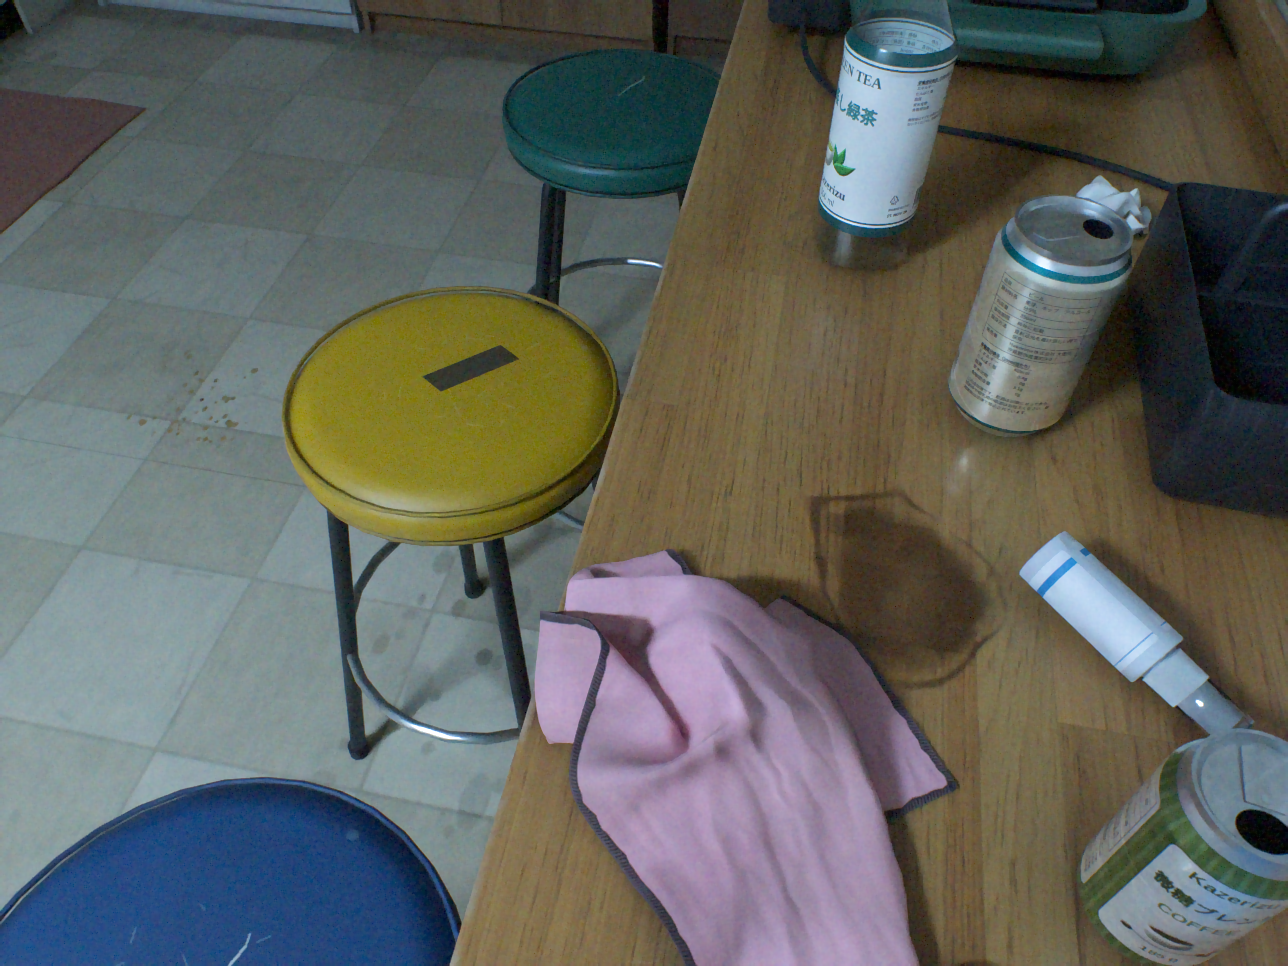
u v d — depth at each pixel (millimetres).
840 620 472
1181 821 311
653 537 504
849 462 540
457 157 2438
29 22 2835
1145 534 509
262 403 1851
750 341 607
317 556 1614
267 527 1653
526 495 869
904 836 402
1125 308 633
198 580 1580
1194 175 741
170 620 1529
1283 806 306
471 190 2341
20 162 2388
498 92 2660
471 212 2279
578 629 418
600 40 2786
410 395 940
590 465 913
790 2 847
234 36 2863
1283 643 466
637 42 2769
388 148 2462
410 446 897
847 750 398
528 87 1350
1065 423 563
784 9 853
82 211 2263
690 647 410
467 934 375
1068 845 400
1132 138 776
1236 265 519
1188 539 507
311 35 2873
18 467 1736
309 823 664
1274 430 475
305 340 1972
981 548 502
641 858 393
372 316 1022
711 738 378
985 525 512
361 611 1544
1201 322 506
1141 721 438
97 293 2064
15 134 2476
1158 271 584
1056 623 472
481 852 1295
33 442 1777
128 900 629
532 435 908
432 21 2844
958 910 383
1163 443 520
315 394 941
